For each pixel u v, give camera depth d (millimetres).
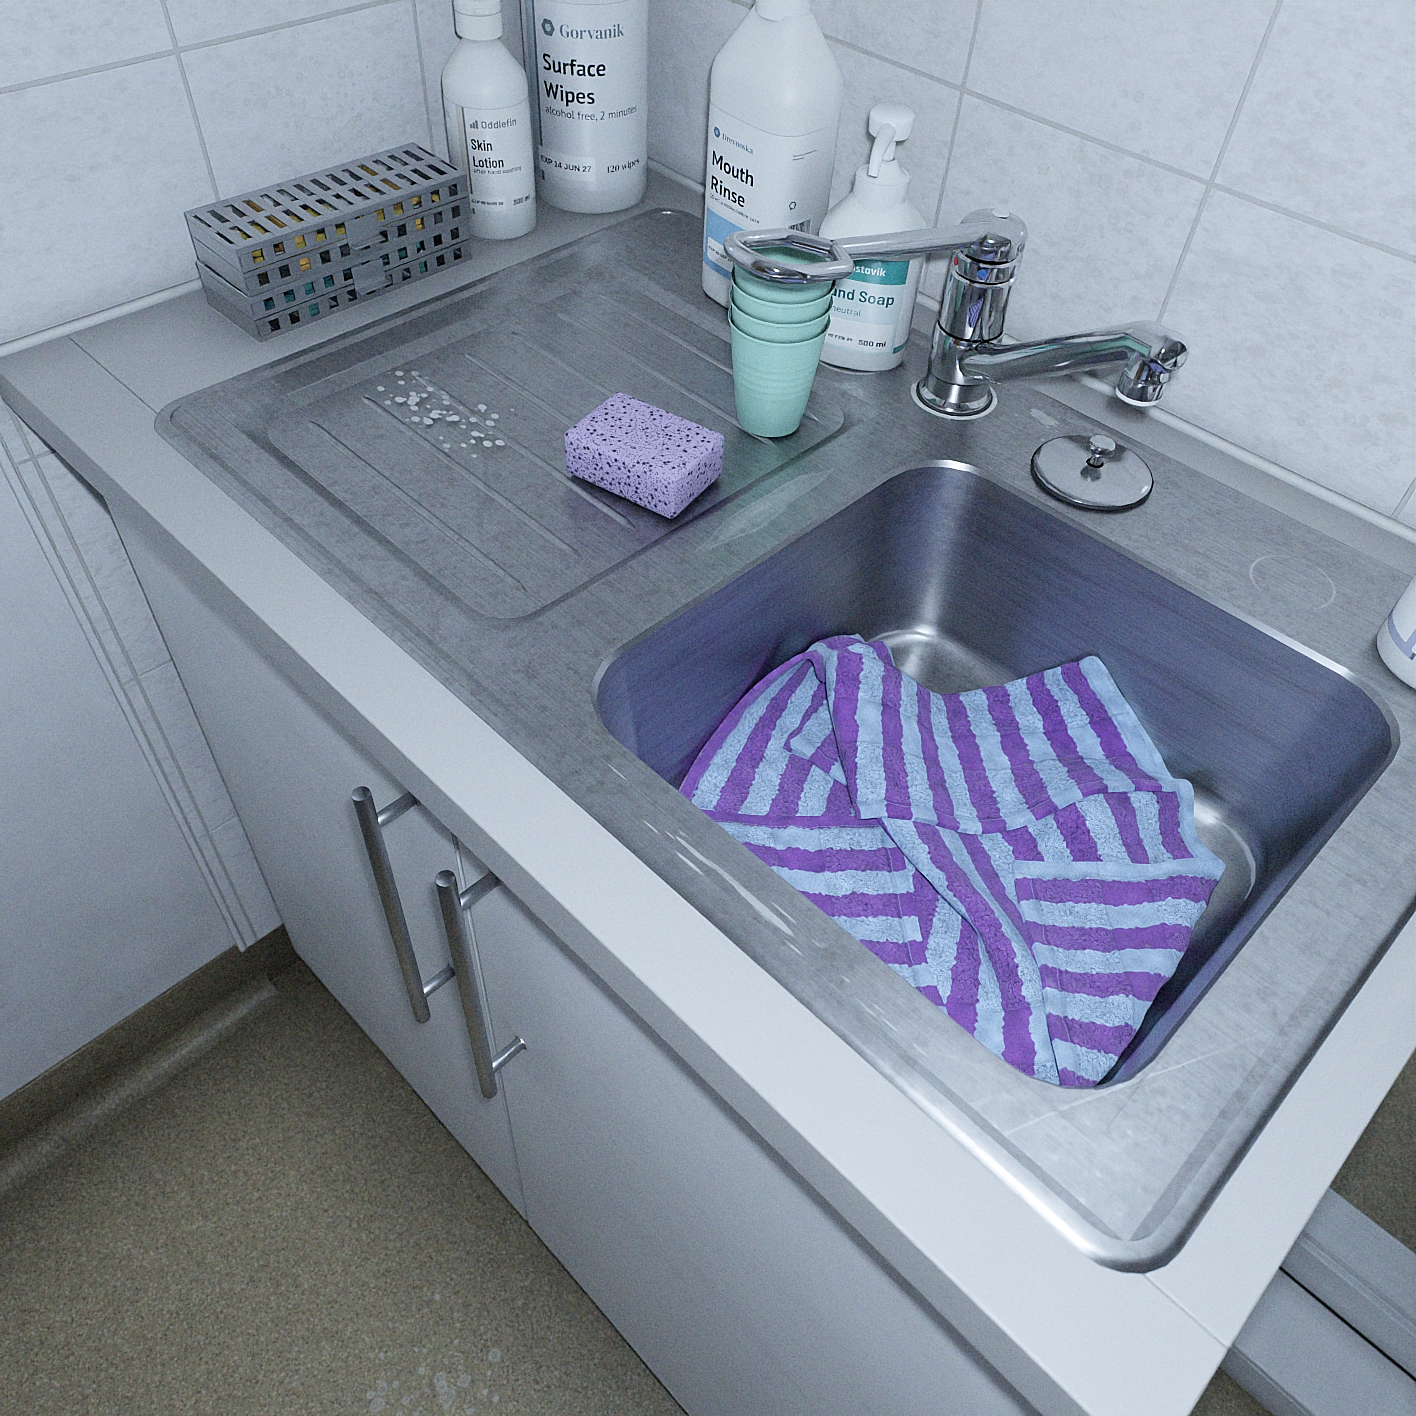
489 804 608
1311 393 793
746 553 750
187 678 1086
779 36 800
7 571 970
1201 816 812
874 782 784
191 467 784
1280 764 759
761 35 808
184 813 1253
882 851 777
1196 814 814
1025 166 856
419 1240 1335
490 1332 1276
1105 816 777
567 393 871
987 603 871
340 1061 1471
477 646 683
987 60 837
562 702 657
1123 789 781
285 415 836
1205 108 751
